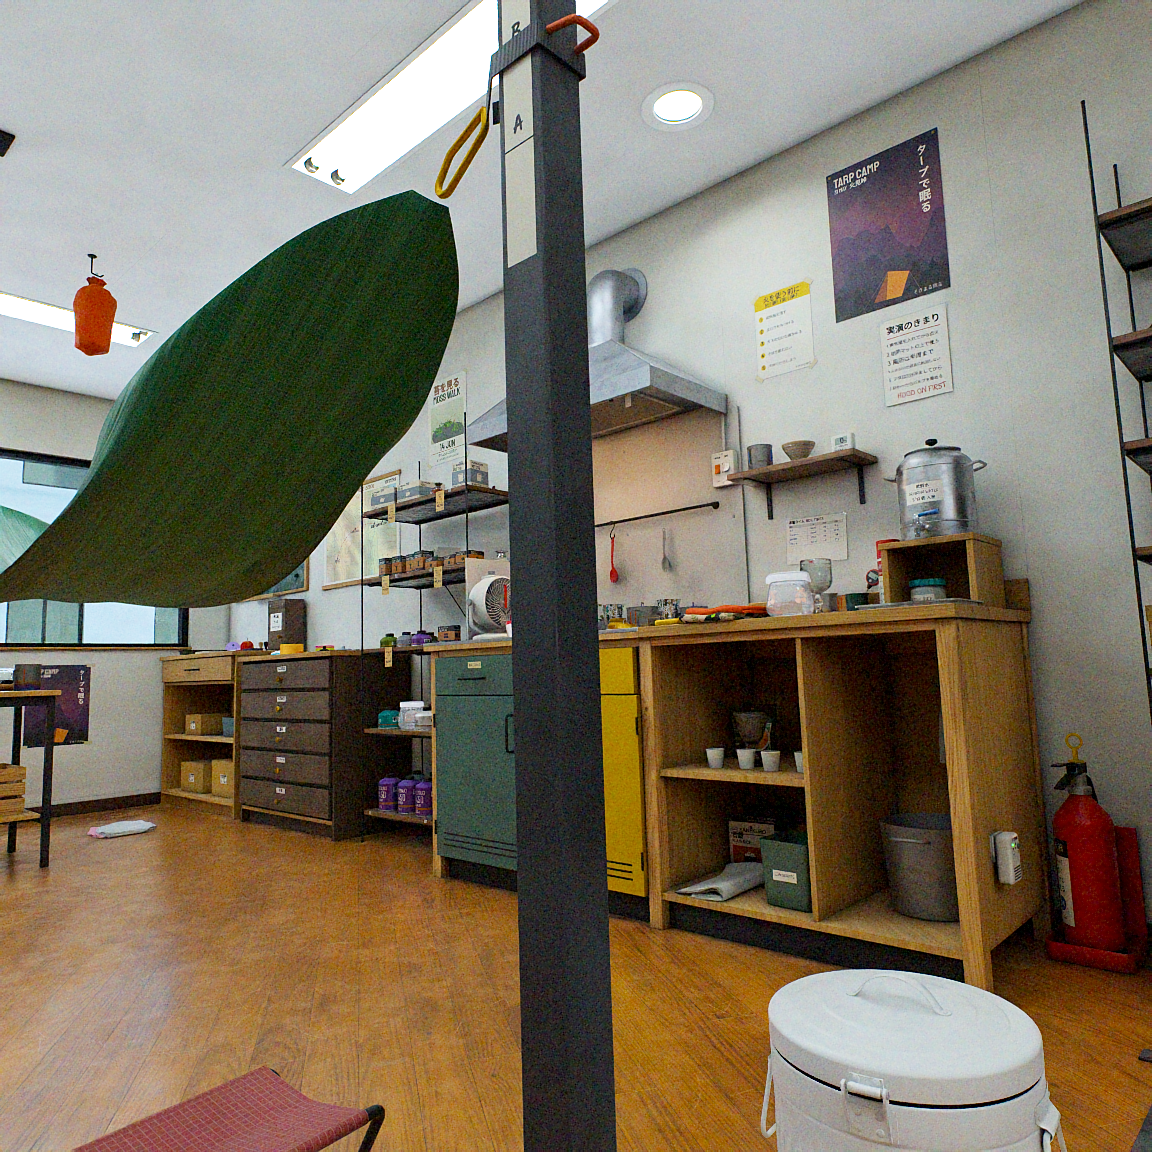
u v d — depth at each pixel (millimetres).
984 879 1834
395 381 1167
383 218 957
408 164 2904
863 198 2677
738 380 2959
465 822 2912
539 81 802
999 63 2418
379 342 1111
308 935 2389
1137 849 2049
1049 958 2012
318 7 2213
